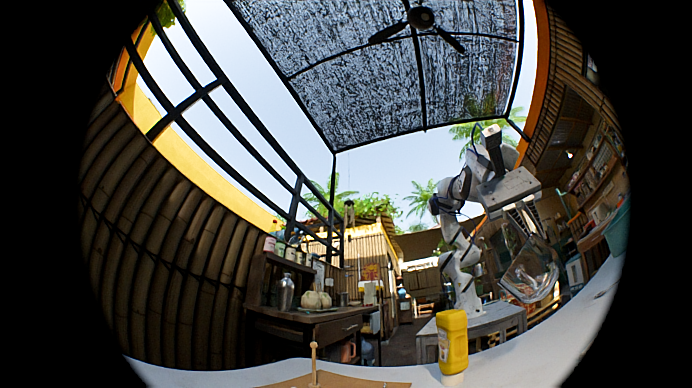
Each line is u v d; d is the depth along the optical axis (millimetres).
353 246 4118
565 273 1163
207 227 610
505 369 83
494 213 242
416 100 2055
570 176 1668
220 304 537
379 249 3826
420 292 6671
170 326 232
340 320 716
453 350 149
